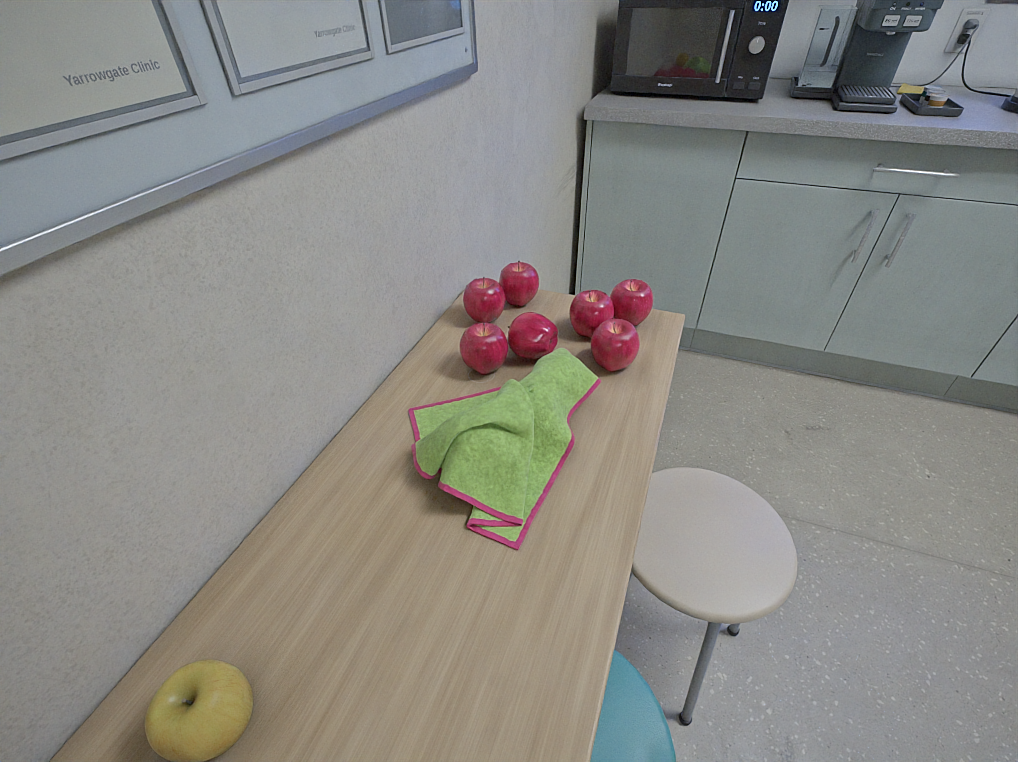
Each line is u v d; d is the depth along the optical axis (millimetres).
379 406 776
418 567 570
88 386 415
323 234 636
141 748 443
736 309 1836
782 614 1252
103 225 385
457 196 957
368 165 690
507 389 665
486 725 452
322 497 647
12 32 316
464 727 451
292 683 481
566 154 1591
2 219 332
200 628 522
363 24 605
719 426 1750
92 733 453
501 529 602
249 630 520
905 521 1447
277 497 663
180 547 536
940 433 1706
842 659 1170
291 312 614
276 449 641
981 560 1351
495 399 639
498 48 983
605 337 785
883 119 1364
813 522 1450
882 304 1646
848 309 1694
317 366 681
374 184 711
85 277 395
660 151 1598
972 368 1670
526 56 1121
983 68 1626
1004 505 1482
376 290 773
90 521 440
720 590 837
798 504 1498
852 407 1810
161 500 502
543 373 695
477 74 926
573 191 1775
